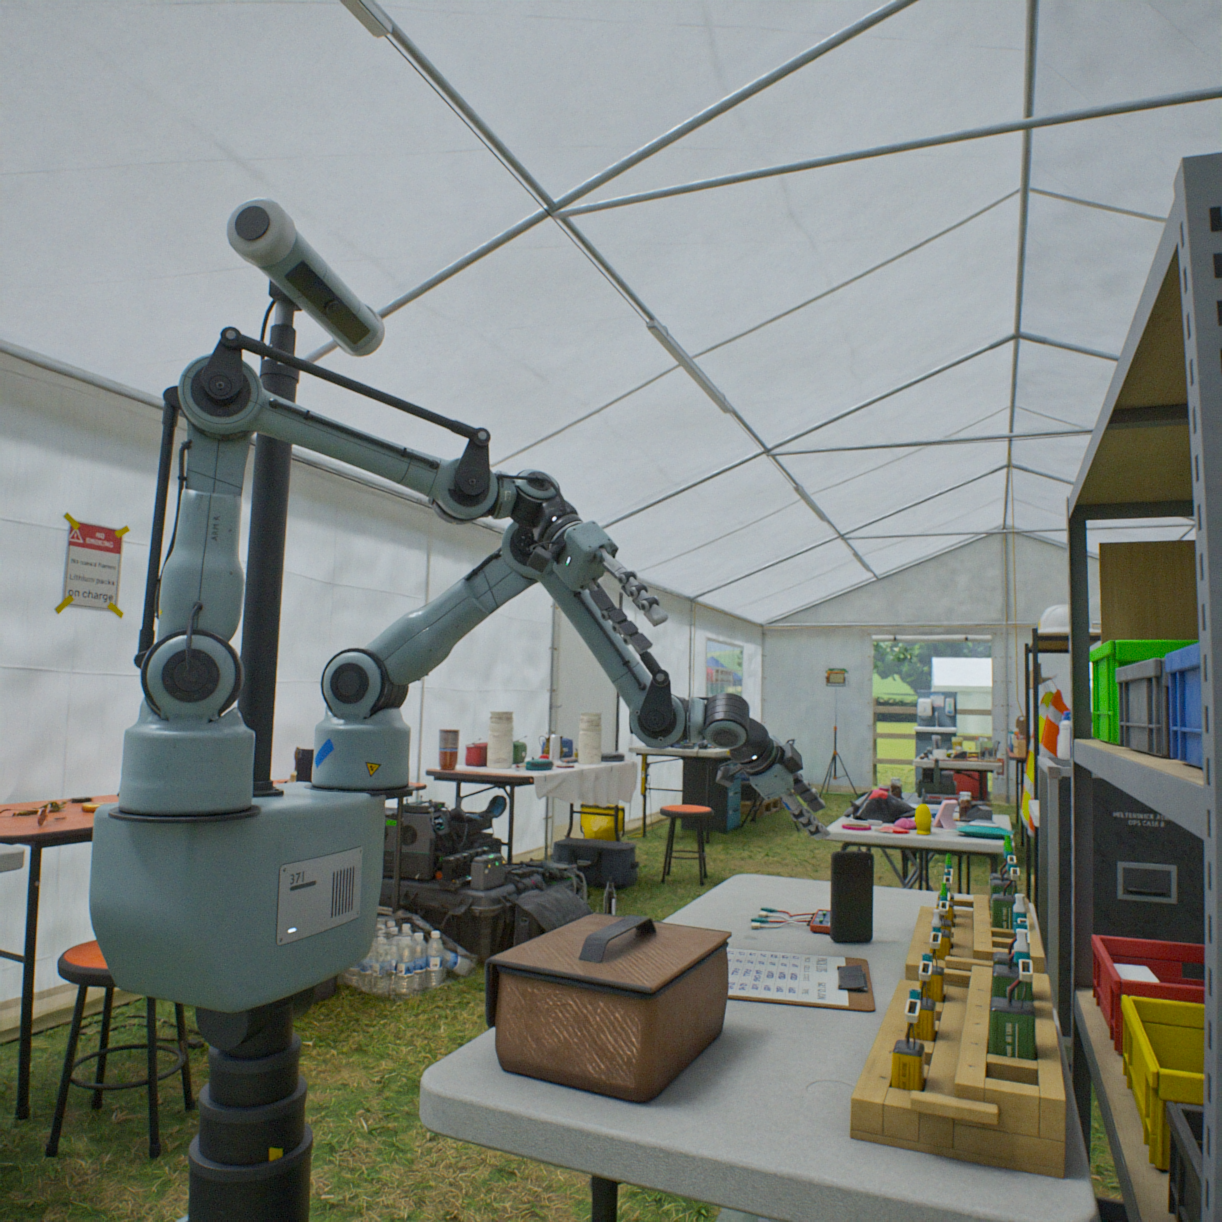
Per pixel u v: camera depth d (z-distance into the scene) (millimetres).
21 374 2720
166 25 1929
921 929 1341
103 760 2982
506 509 1221
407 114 2408
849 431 5920
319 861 1176
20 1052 2153
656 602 1134
